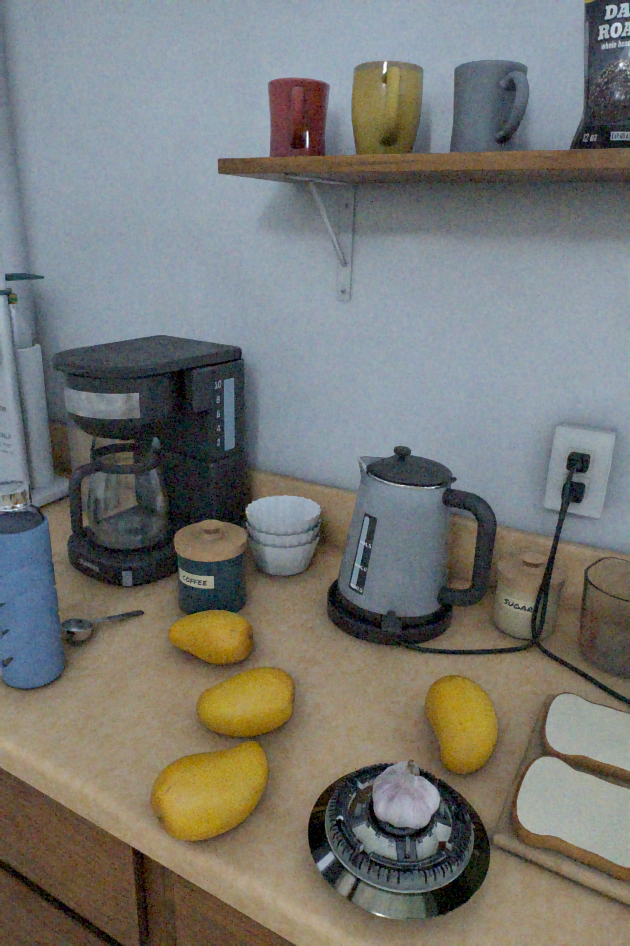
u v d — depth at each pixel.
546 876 0.588
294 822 0.634
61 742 0.722
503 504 1.036
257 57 1.031
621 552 0.967
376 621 0.912
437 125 0.929
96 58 1.178
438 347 1.017
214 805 0.590
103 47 1.164
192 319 1.234
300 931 0.553
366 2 0.930
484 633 0.941
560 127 0.856
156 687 0.812
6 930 0.883
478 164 0.738
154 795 0.597
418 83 0.825
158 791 0.595
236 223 1.131
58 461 1.506
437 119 0.927
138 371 0.932
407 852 0.557
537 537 1.007
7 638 0.772
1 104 1.290
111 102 1.188
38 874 0.791
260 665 0.858
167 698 0.794
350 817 0.596
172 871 0.686
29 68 1.259
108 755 0.706
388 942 0.530
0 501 0.729
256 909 0.574
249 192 1.103
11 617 0.761
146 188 1.203
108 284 1.312
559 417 0.957
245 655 0.839
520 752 0.728
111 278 1.304
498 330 0.966
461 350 1.001
